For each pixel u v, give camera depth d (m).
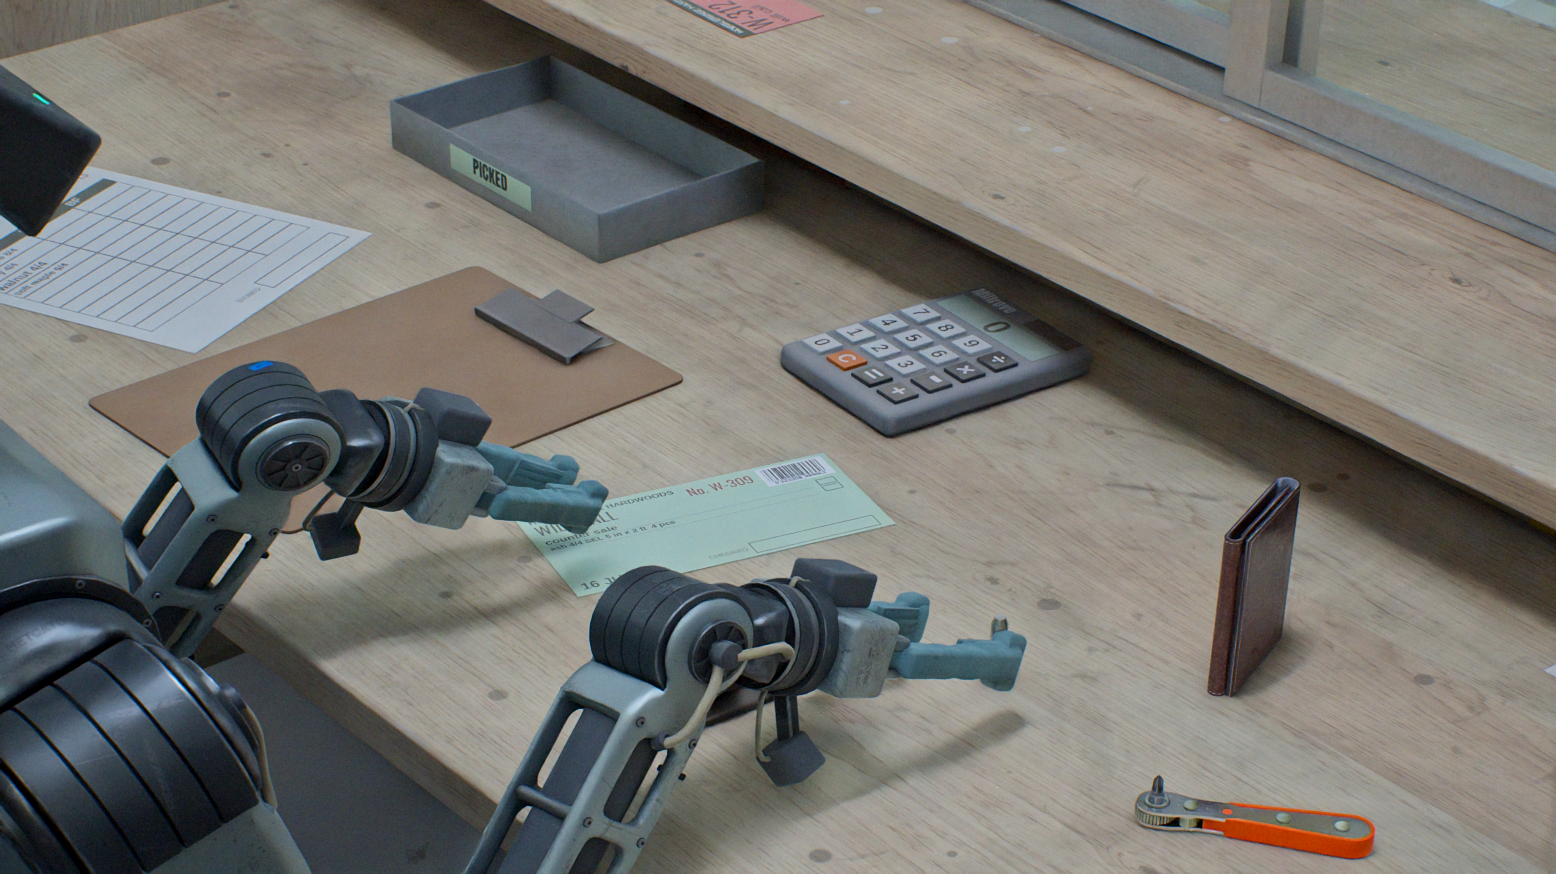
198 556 1.839
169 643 3.252
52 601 1.459
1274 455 2.132
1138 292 2.072
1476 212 2.156
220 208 2.426
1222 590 1.846
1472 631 1.952
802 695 1.884
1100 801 1.798
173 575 1.827
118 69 2.648
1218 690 1.886
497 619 1.949
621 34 2.413
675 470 2.104
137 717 1.395
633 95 2.514
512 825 1.788
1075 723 1.863
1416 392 1.954
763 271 2.351
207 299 2.299
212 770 1.403
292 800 2.774
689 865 1.743
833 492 2.081
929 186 2.196
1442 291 2.070
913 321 2.242
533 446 2.128
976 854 1.755
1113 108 2.309
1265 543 1.851
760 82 2.340
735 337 2.263
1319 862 1.753
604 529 2.038
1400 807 1.797
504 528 2.039
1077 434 2.152
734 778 1.812
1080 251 2.112
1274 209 2.170
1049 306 2.310
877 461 2.118
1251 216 2.161
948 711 1.872
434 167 2.485
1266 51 2.267
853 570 1.775
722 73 2.353
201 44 2.695
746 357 2.238
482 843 1.692
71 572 1.470
